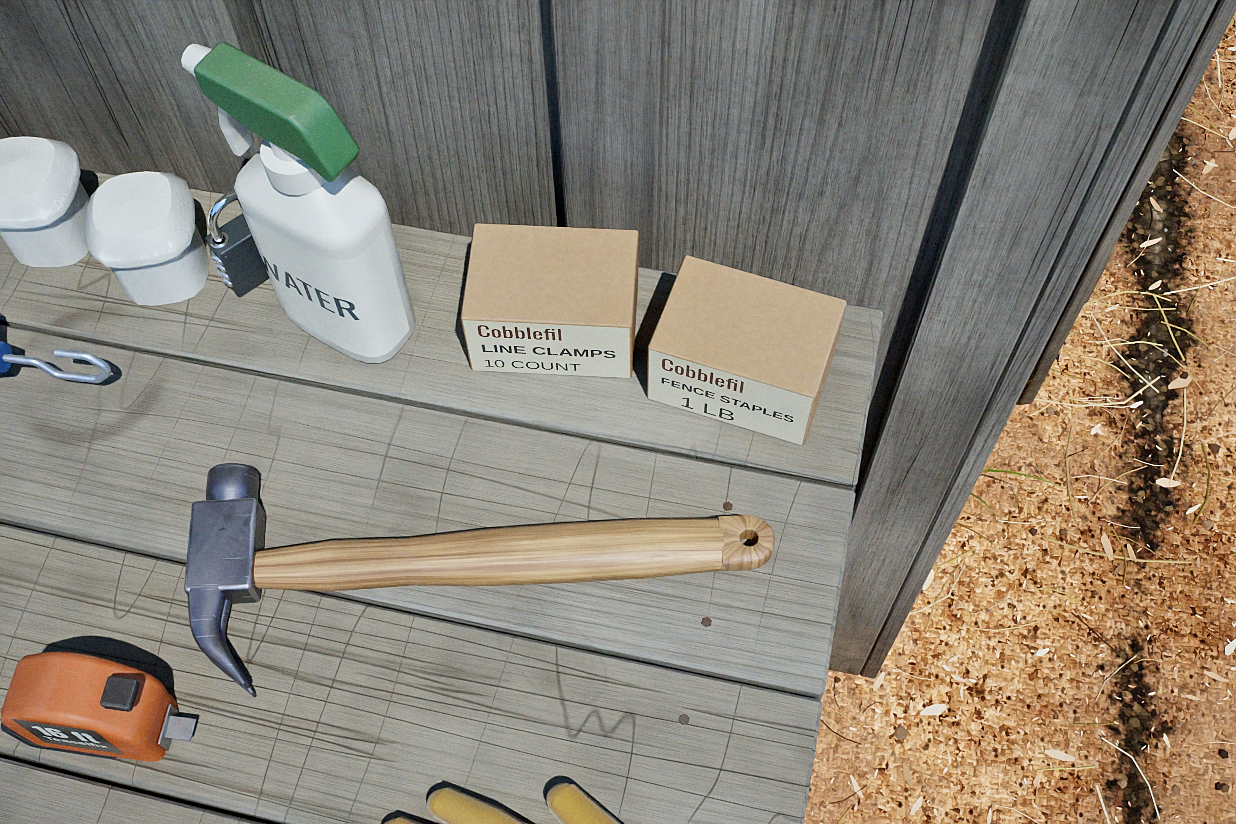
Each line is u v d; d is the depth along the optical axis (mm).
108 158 1010
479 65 831
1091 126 733
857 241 898
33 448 809
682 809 703
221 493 762
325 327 815
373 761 716
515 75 831
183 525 783
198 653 746
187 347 843
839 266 927
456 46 820
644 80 784
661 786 709
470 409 821
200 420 817
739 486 793
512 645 747
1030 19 678
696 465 799
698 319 777
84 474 800
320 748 720
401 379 830
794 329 774
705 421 814
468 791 708
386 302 788
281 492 793
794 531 778
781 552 772
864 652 1503
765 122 818
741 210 897
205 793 708
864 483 1156
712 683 735
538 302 784
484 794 707
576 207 906
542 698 732
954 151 802
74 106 960
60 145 840
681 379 786
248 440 810
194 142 937
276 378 833
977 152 772
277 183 710
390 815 702
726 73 788
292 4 819
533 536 750
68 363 838
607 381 828
